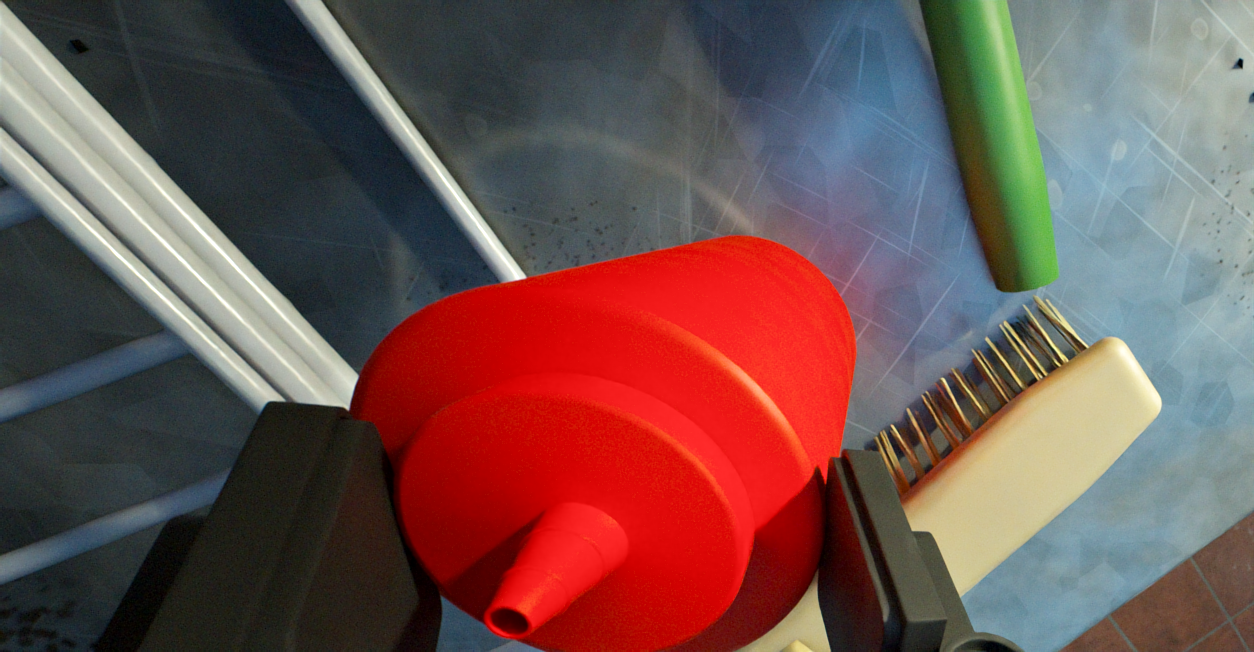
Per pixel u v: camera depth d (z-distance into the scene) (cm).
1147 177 23.0
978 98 18.5
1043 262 21.6
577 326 8.4
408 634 8.1
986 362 23.7
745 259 15.4
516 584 7.1
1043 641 31.5
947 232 22.2
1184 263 24.8
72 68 15.7
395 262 18.9
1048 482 21.4
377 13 16.6
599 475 8.4
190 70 16.2
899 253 22.1
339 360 12.2
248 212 17.6
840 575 10.3
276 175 17.4
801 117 19.7
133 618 6.0
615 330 8.5
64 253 17.1
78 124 9.9
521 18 17.3
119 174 10.2
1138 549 30.4
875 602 8.6
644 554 9.0
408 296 19.3
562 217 19.4
